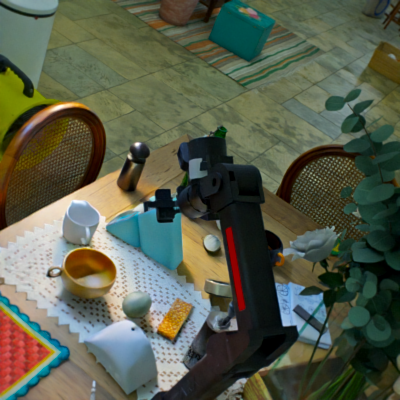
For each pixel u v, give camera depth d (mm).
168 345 1356
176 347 1362
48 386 1174
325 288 1723
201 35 4893
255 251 879
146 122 3577
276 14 6040
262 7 6045
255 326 839
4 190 1505
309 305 1620
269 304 860
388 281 915
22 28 2850
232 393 1277
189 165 994
